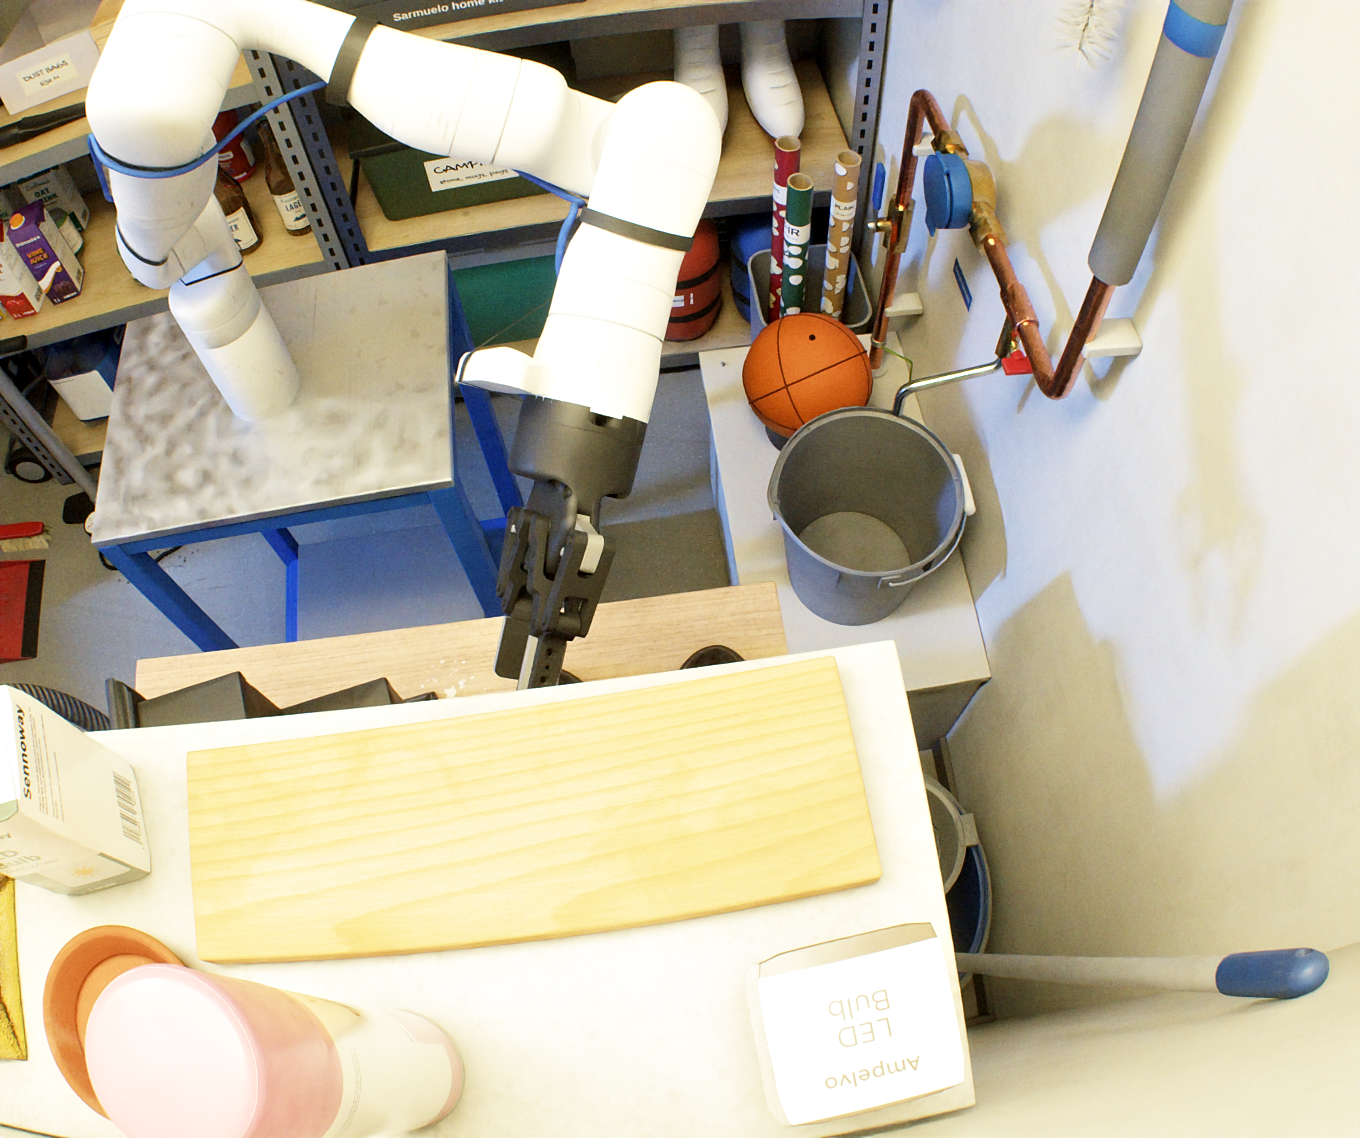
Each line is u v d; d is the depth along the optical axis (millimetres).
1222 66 621
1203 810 839
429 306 1212
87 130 1357
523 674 607
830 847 421
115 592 2056
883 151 1629
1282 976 411
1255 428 700
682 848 424
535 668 603
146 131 517
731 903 413
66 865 393
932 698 1560
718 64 1695
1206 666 825
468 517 1183
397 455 1120
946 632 1510
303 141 1496
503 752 446
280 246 1761
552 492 621
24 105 1411
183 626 1317
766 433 1674
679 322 2047
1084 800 1145
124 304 1734
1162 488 879
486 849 427
